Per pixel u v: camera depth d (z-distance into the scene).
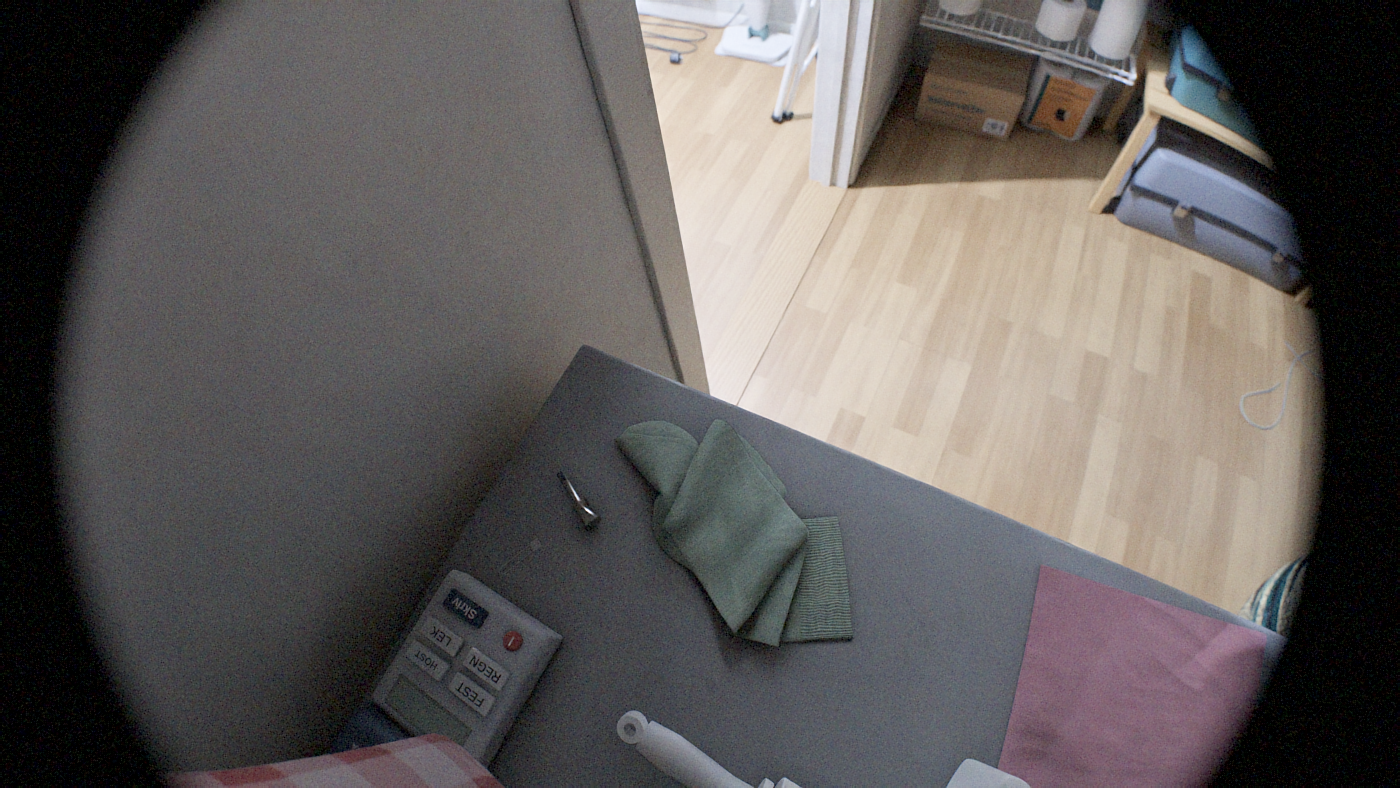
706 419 0.479
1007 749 0.349
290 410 0.321
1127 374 1.324
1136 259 1.454
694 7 2.092
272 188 0.261
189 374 0.257
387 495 0.427
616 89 0.469
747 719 0.382
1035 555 0.400
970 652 0.380
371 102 0.291
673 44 2.088
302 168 0.271
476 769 0.232
